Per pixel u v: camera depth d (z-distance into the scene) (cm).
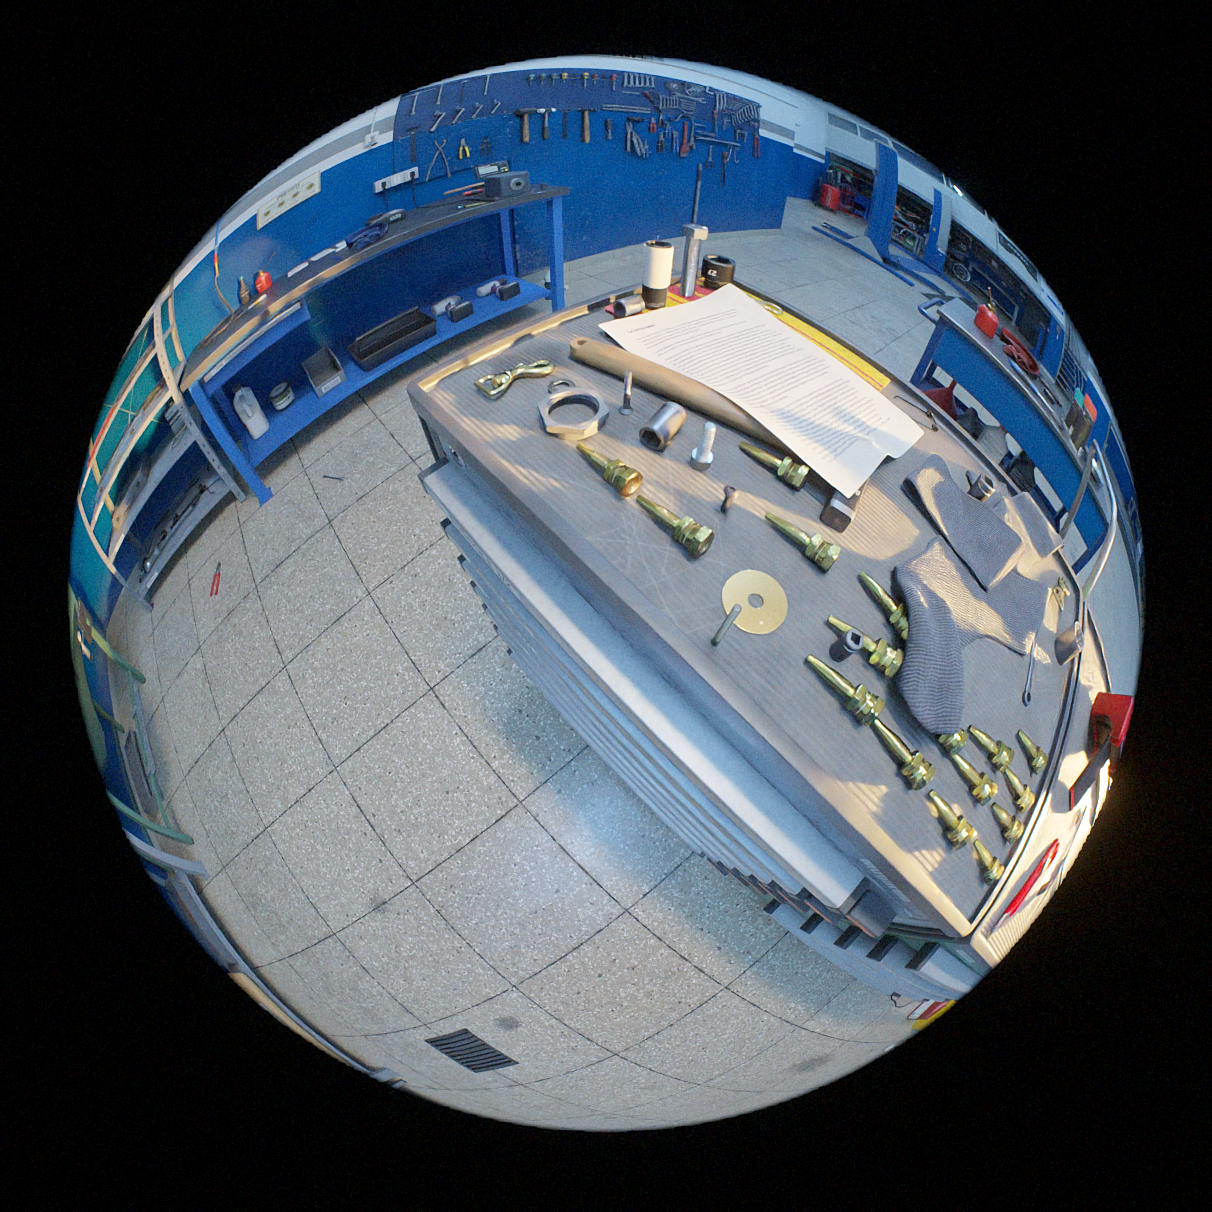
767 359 39.3
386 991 72.5
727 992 78.9
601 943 88.0
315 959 72.4
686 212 241.6
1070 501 58.9
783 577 28.4
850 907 23.5
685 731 30.5
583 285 224.1
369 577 133.2
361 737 110.3
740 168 216.2
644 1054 67.1
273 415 151.1
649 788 56.1
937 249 366.5
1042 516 30.8
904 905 21.8
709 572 28.4
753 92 98.3
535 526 30.1
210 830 86.3
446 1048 63.2
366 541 139.5
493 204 119.7
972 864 18.2
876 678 25.2
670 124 149.3
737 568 28.6
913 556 29.6
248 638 121.5
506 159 135.3
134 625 118.3
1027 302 332.4
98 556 82.9
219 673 114.5
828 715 24.3
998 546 28.3
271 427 147.1
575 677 40.7
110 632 110.6
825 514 29.9
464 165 125.3
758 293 46.5
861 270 301.2
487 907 91.4
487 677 120.1
